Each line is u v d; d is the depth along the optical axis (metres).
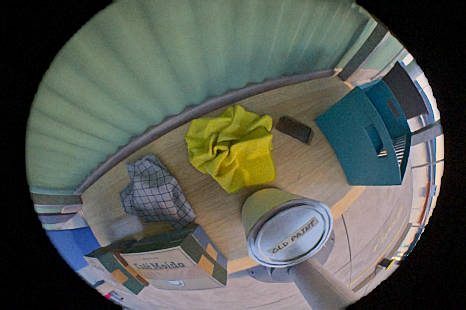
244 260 0.275
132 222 0.295
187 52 0.181
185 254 0.164
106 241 0.255
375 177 0.203
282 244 0.145
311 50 0.275
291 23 0.148
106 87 0.136
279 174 0.336
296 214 0.157
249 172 0.335
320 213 0.153
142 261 0.149
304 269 0.274
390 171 0.146
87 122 0.165
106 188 0.318
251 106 0.381
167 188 0.291
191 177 0.334
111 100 0.180
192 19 0.104
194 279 0.145
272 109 0.379
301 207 0.155
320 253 0.348
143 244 0.216
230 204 0.319
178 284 0.136
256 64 0.305
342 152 0.312
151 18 0.063
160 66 0.188
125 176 0.331
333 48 0.262
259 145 0.319
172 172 0.337
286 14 0.119
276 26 0.159
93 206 0.294
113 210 0.300
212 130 0.356
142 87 0.210
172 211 0.296
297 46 0.252
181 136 0.360
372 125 0.372
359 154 0.246
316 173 0.335
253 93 0.435
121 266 0.125
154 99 0.268
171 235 0.259
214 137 0.336
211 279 0.147
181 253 0.164
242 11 0.105
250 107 0.380
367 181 0.236
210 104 0.389
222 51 0.216
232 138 0.327
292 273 0.296
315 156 0.346
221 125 0.355
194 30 0.133
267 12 0.113
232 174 0.314
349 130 0.251
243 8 0.096
